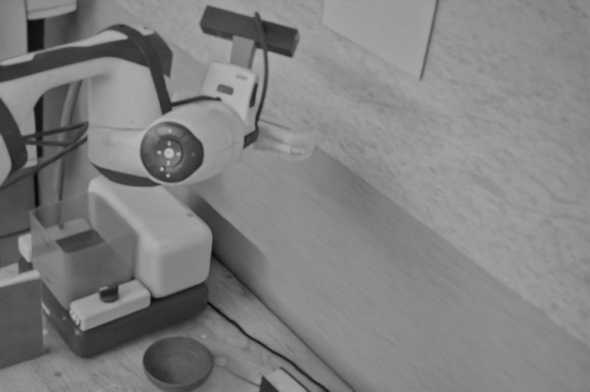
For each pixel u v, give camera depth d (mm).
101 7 1932
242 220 1697
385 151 1306
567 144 1031
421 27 1167
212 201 1771
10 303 1450
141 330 1583
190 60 1687
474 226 1199
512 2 1037
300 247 1561
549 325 1133
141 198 1610
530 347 1172
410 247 1320
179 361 1543
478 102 1129
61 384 1505
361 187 1376
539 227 1103
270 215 1611
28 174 1064
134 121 1025
